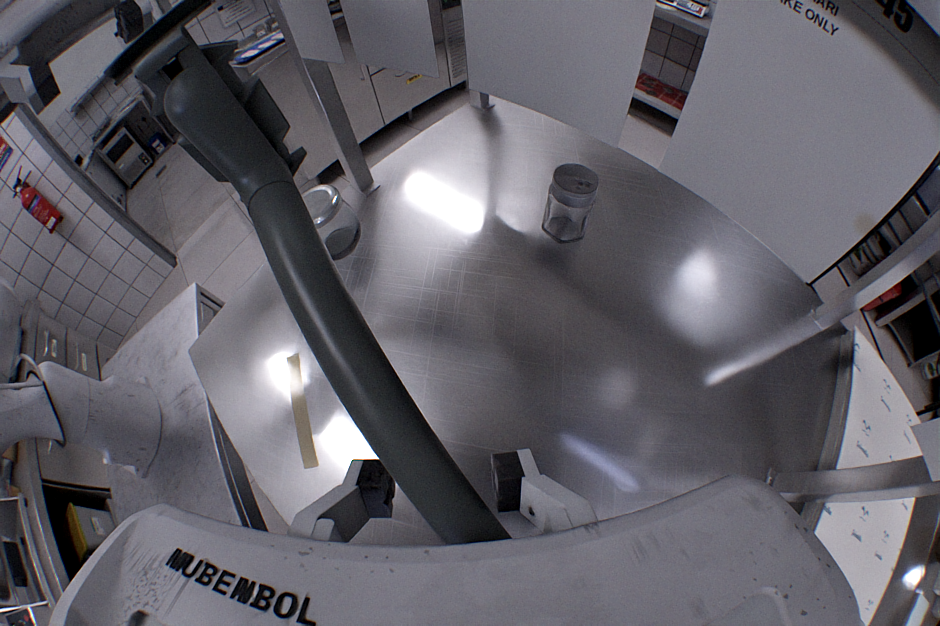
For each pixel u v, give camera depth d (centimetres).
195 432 33.7
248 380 30.0
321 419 27.9
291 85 109.6
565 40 8.6
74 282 92.7
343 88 132.0
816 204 5.8
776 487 18.9
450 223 36.3
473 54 11.6
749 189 7.8
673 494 22.1
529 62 10.4
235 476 33.3
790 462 20.5
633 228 34.4
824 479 13.1
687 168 9.3
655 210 35.4
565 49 8.9
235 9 91.7
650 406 25.9
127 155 210.1
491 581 5.0
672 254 32.5
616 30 7.0
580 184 27.3
